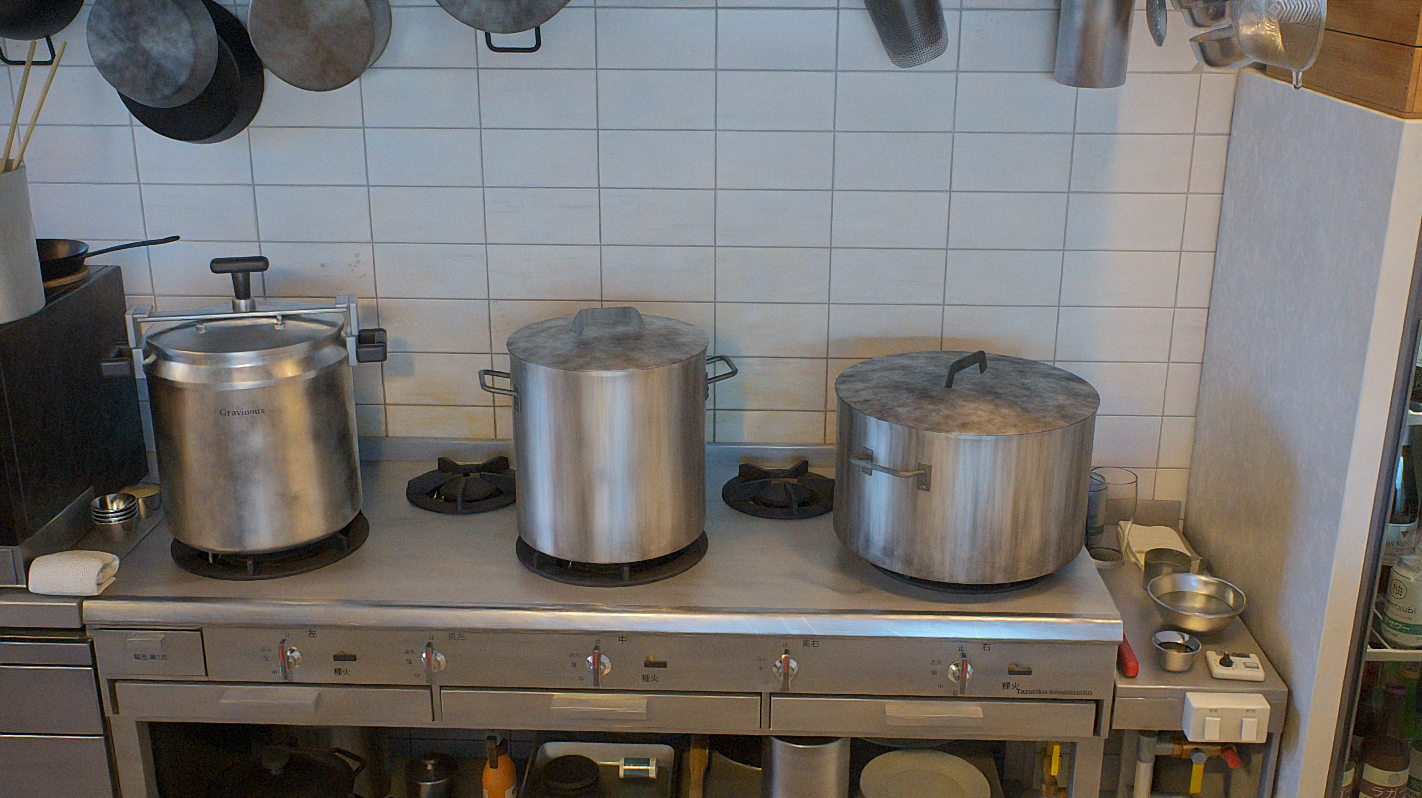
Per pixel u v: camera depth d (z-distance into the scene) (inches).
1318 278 77.08
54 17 90.65
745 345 98.14
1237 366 89.82
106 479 90.41
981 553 78.63
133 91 89.58
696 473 83.42
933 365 86.22
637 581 82.17
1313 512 77.31
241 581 82.57
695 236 95.80
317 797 89.63
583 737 95.45
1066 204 94.20
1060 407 79.76
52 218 96.97
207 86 90.97
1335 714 77.44
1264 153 85.57
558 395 78.87
